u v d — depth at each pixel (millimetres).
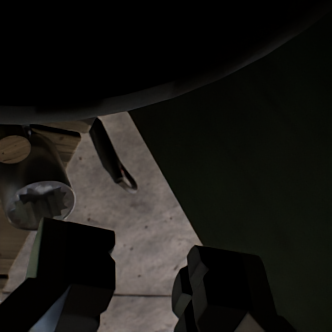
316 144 303
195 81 153
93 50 158
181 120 395
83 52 157
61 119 146
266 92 336
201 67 152
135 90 149
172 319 2335
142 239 1928
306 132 309
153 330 2338
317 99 306
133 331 2287
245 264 126
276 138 325
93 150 1594
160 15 167
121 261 1964
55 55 155
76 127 386
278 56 333
